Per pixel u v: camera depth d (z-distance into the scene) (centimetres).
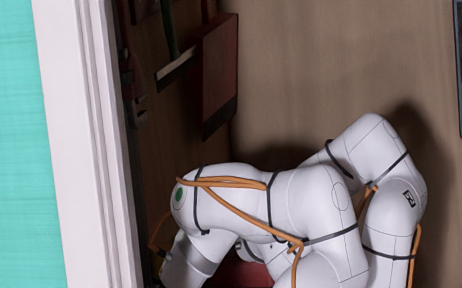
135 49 266.7
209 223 168.6
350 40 303.5
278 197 163.5
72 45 118.5
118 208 123.6
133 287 125.7
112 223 123.8
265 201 165.4
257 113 318.0
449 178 301.8
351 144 186.4
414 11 295.6
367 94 305.1
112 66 124.4
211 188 167.9
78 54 118.5
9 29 122.4
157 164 277.0
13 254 128.7
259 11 311.2
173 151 286.1
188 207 171.1
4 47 123.2
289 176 163.7
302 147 315.2
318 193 158.9
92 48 120.2
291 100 313.4
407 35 297.6
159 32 279.4
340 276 157.5
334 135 311.0
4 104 124.8
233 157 323.6
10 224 127.9
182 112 291.8
